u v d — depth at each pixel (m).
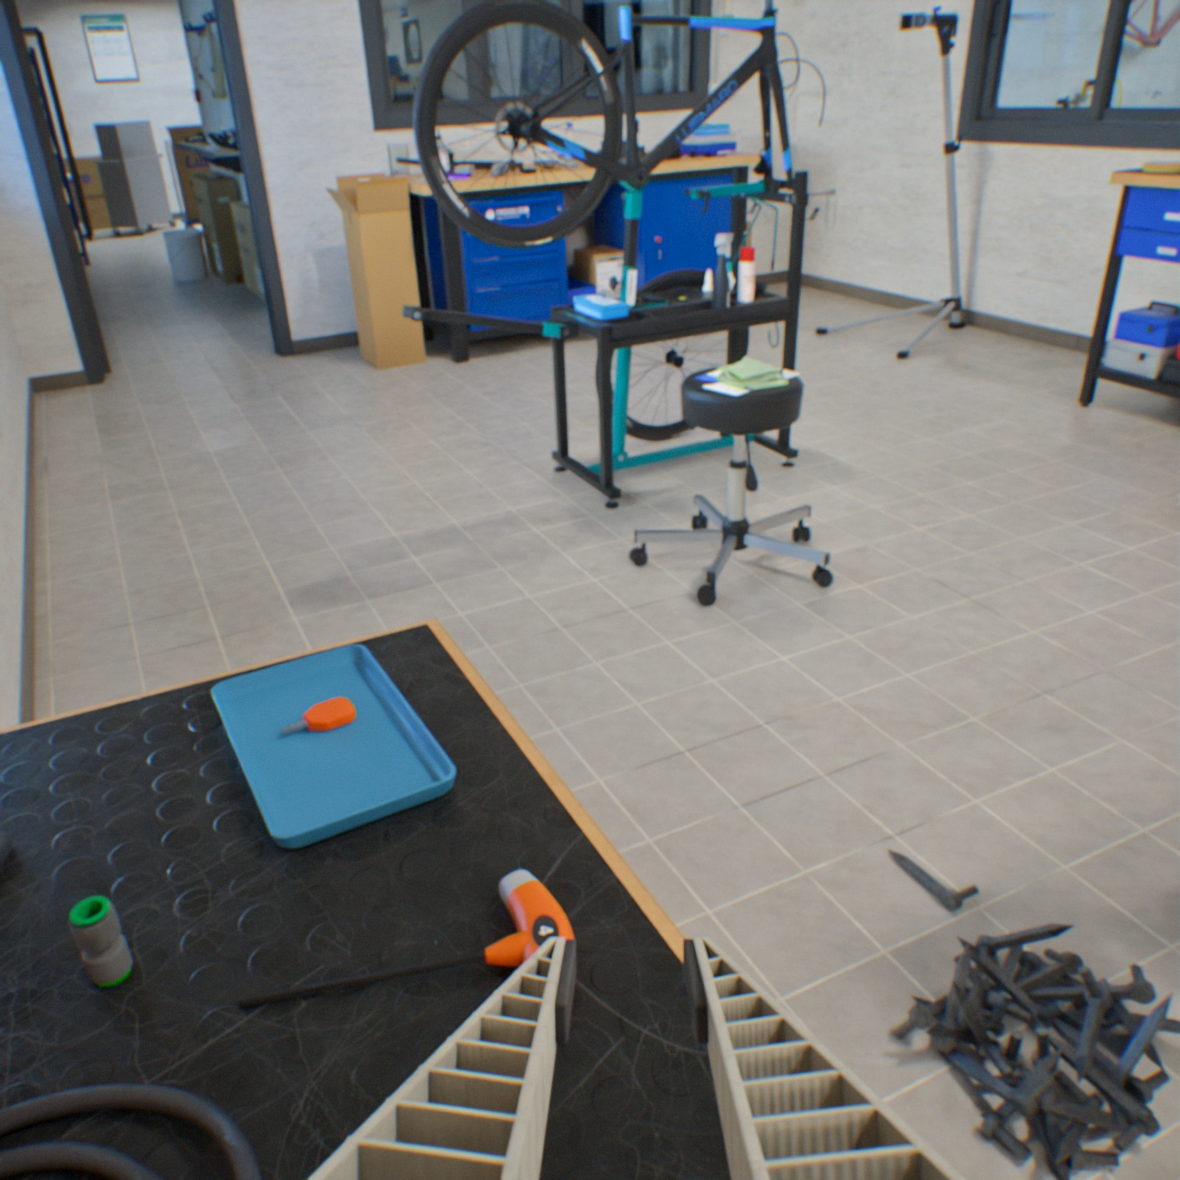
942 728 2.166
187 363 5.433
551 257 5.106
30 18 10.422
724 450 3.808
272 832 0.586
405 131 5.275
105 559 3.165
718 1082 0.140
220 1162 0.423
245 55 4.819
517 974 0.168
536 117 2.970
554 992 0.159
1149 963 1.585
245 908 0.554
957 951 1.624
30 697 2.383
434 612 2.748
